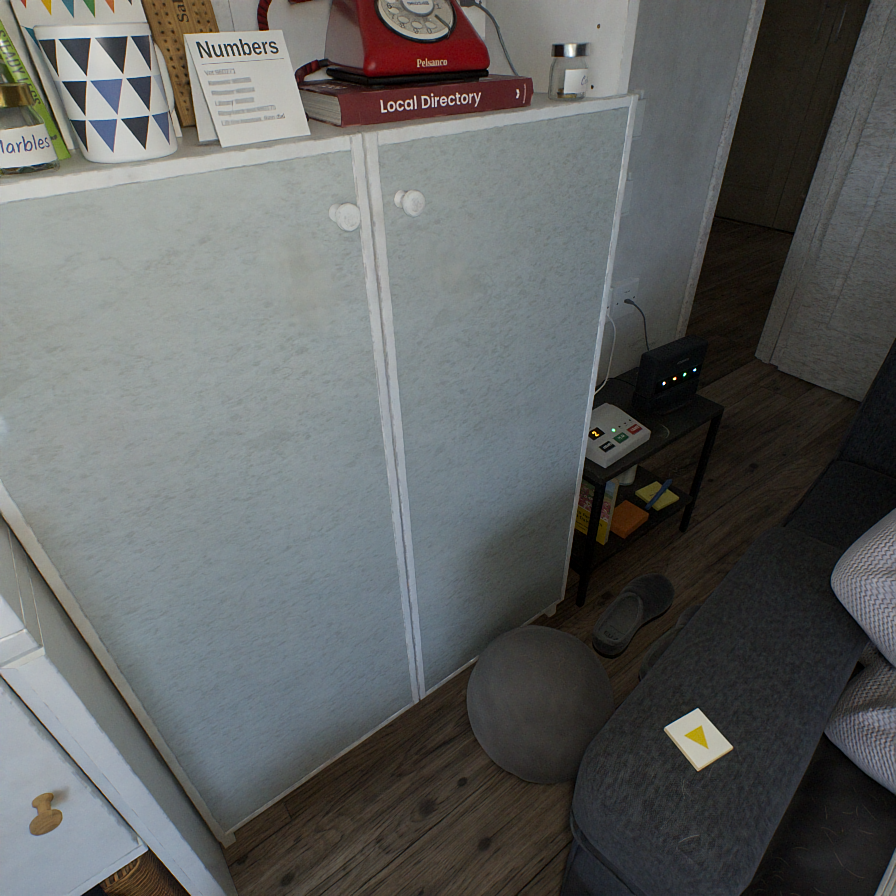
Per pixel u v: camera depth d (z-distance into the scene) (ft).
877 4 5.381
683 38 3.722
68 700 1.634
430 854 3.202
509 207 2.243
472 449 2.808
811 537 2.444
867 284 6.160
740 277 9.924
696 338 4.227
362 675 3.157
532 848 3.210
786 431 6.286
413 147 1.886
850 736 2.028
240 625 2.428
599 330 2.965
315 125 2.036
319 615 2.704
